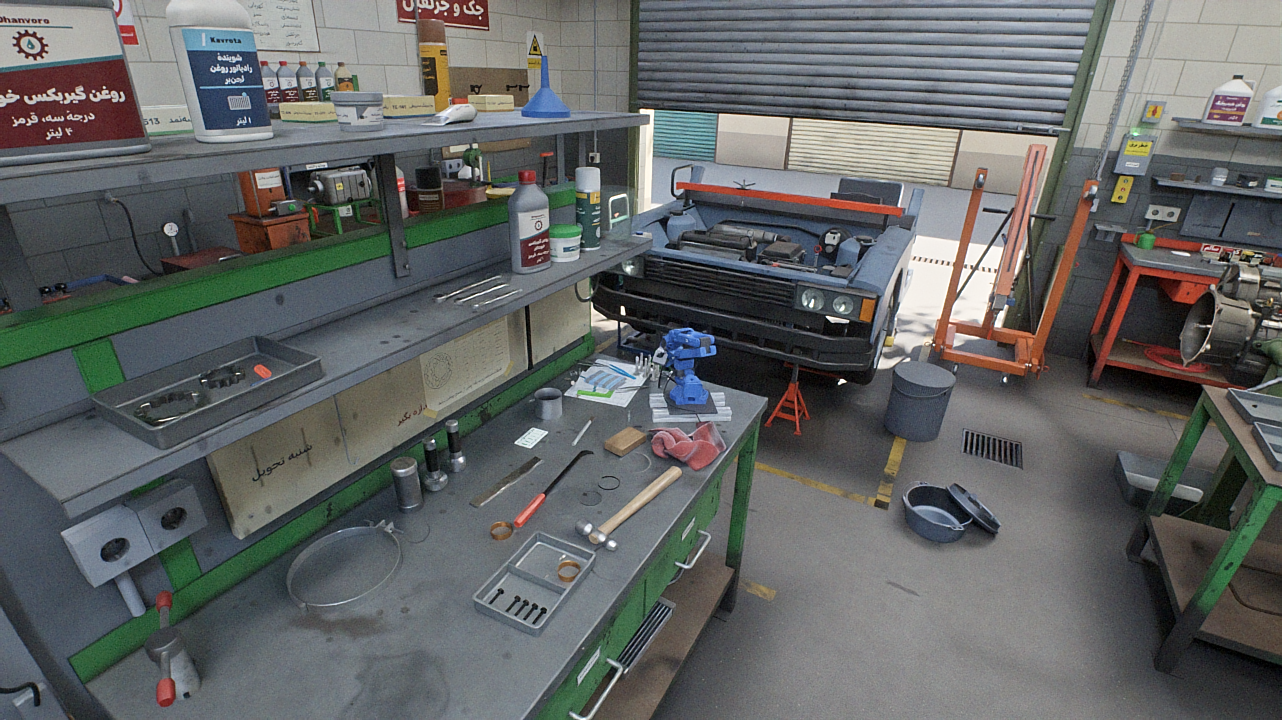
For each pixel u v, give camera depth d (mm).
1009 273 3734
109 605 922
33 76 608
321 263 1116
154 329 897
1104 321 4130
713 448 1485
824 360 2879
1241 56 3292
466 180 4346
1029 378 3979
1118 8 3487
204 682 914
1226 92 3251
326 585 1105
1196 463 3093
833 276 2855
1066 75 3686
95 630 911
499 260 1499
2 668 780
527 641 1010
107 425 777
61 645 872
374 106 997
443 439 1509
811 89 4446
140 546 898
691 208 4107
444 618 1047
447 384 1447
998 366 3830
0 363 740
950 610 2189
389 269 1262
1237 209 3530
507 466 1463
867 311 2709
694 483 1422
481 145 4804
